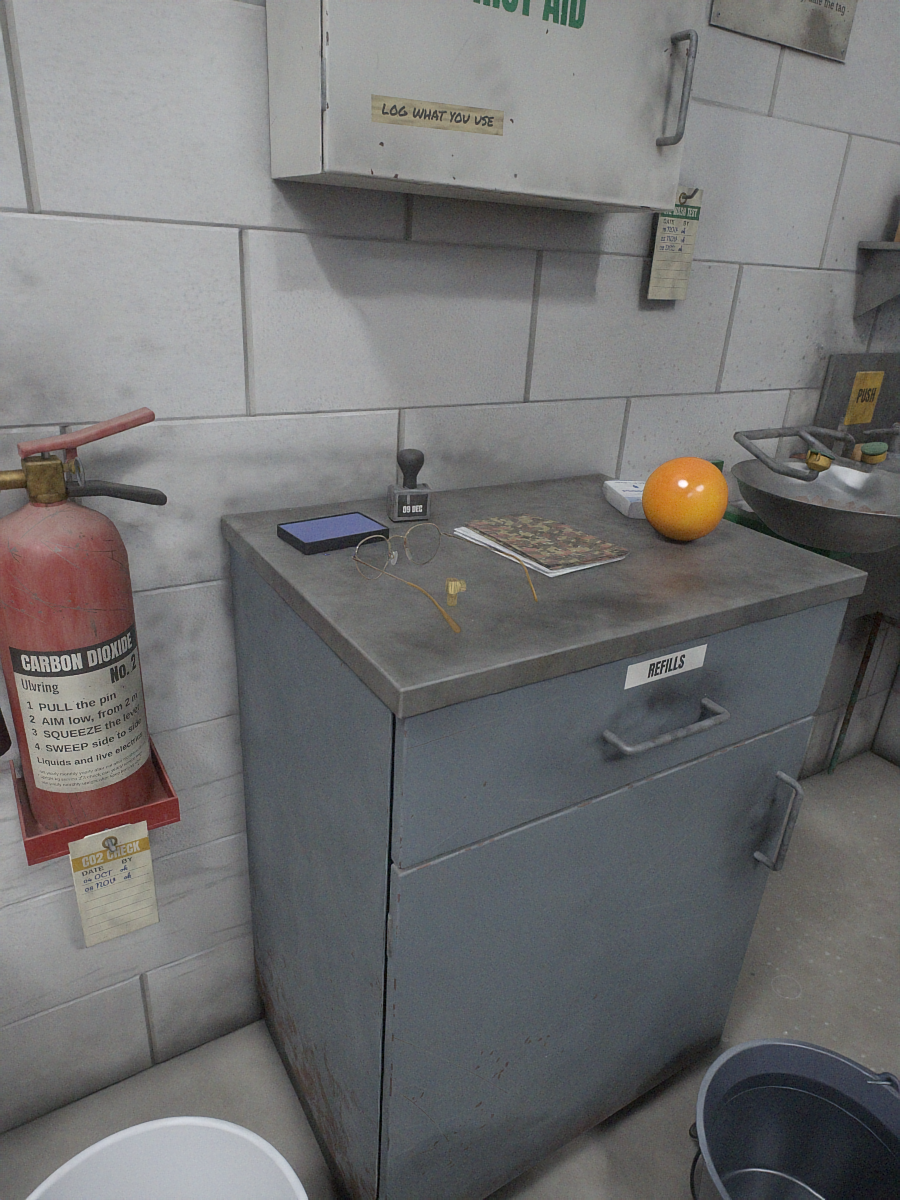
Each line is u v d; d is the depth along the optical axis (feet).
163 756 3.447
